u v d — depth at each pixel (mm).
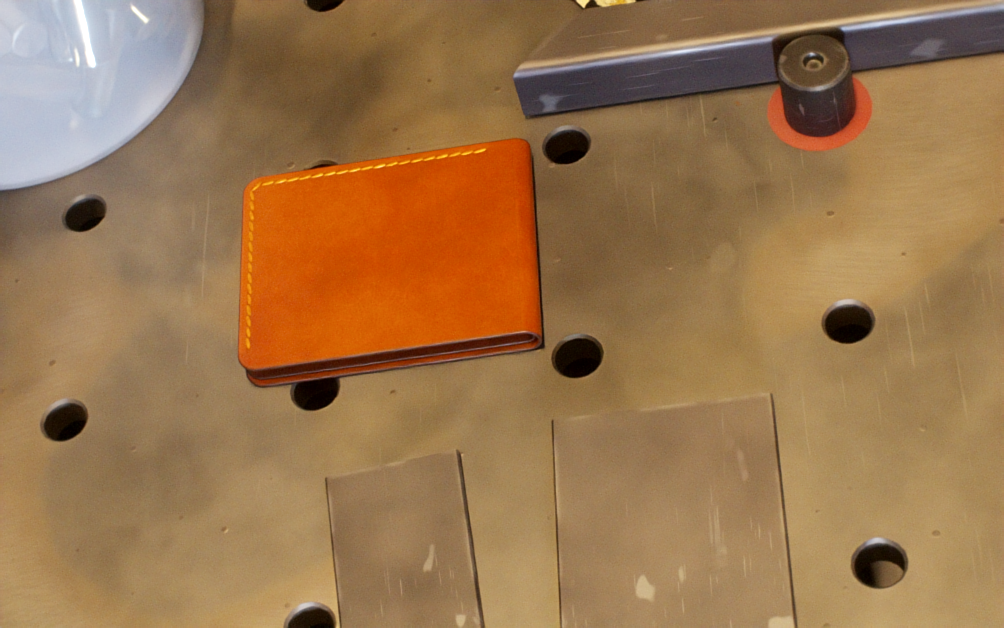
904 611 769
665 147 900
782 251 861
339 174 907
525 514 820
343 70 955
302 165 931
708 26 890
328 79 954
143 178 944
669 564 790
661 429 821
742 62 894
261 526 839
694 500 803
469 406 850
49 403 889
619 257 874
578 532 805
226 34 980
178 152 948
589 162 903
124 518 852
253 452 858
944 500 790
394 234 885
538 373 852
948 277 840
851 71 873
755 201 876
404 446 846
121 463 867
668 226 878
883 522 790
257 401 870
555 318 865
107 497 859
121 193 942
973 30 881
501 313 854
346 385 866
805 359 833
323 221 896
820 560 786
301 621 823
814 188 874
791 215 870
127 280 916
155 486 858
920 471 798
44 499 864
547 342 859
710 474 807
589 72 897
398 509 824
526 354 858
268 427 863
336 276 879
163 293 908
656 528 799
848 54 870
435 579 805
